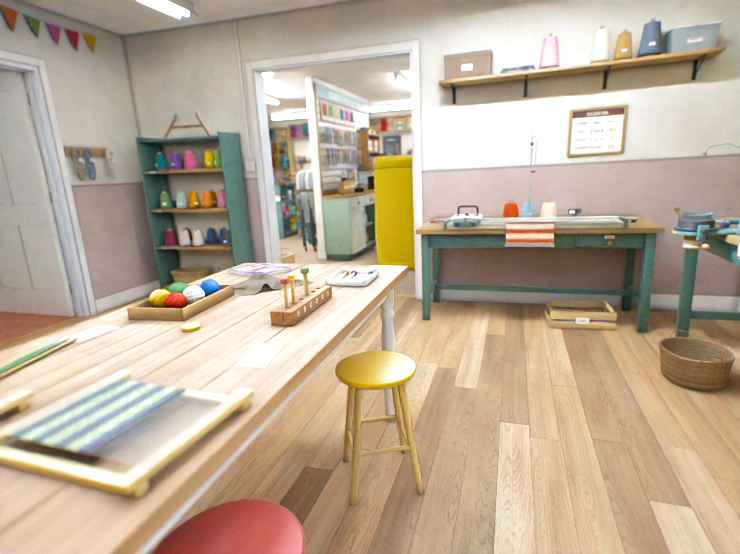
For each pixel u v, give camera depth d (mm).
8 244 4144
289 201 8567
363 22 3733
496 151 3660
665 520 1525
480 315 3613
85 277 4053
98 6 3668
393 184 5206
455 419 2157
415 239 4021
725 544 1431
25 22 3570
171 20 4028
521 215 3717
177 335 1290
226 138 4073
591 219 3110
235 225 4229
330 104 6095
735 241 2134
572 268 3698
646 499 1618
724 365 2270
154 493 651
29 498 659
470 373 2619
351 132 6779
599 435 1990
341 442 2016
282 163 10197
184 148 4455
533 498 1638
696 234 2227
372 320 3611
